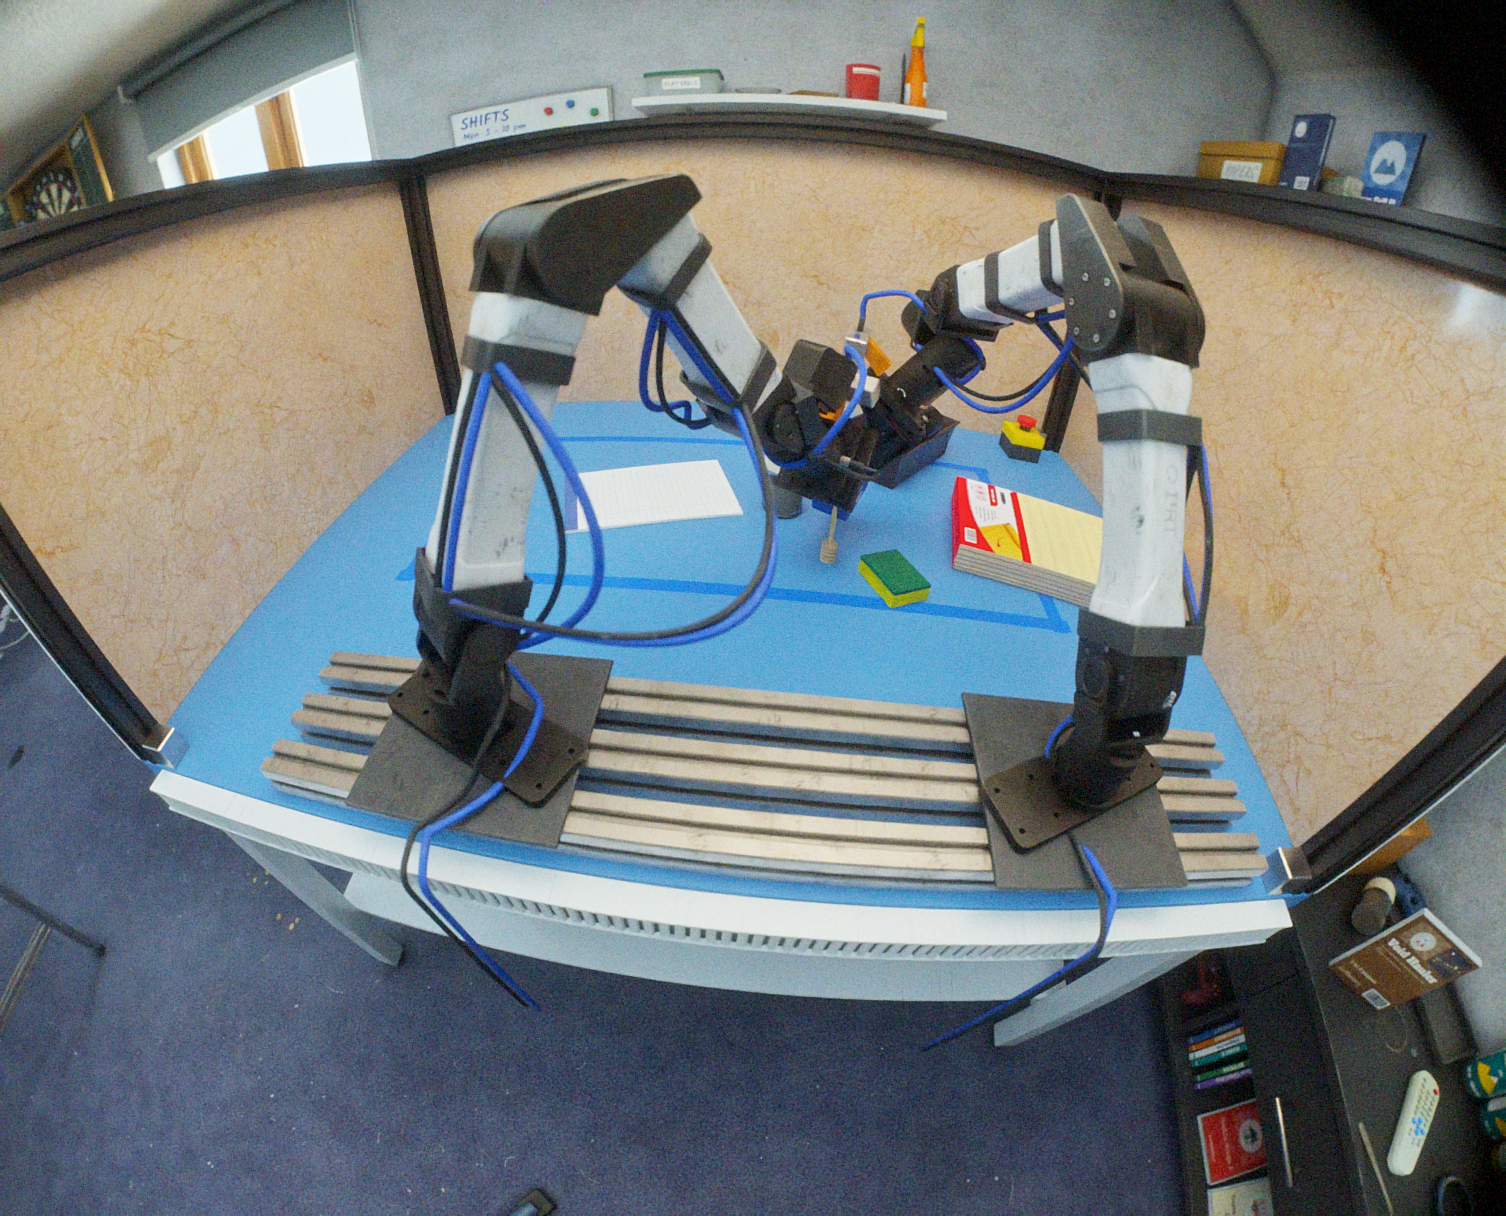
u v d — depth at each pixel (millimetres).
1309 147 423
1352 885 528
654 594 689
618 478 887
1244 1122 577
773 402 453
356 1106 878
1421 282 179
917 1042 938
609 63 933
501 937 921
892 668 589
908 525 780
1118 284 245
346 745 535
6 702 1757
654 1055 971
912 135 641
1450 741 199
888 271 858
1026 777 420
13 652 2040
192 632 620
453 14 832
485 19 846
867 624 637
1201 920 358
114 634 496
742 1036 987
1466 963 267
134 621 524
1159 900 378
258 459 691
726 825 433
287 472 756
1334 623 348
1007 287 385
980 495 762
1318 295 299
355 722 519
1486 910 327
